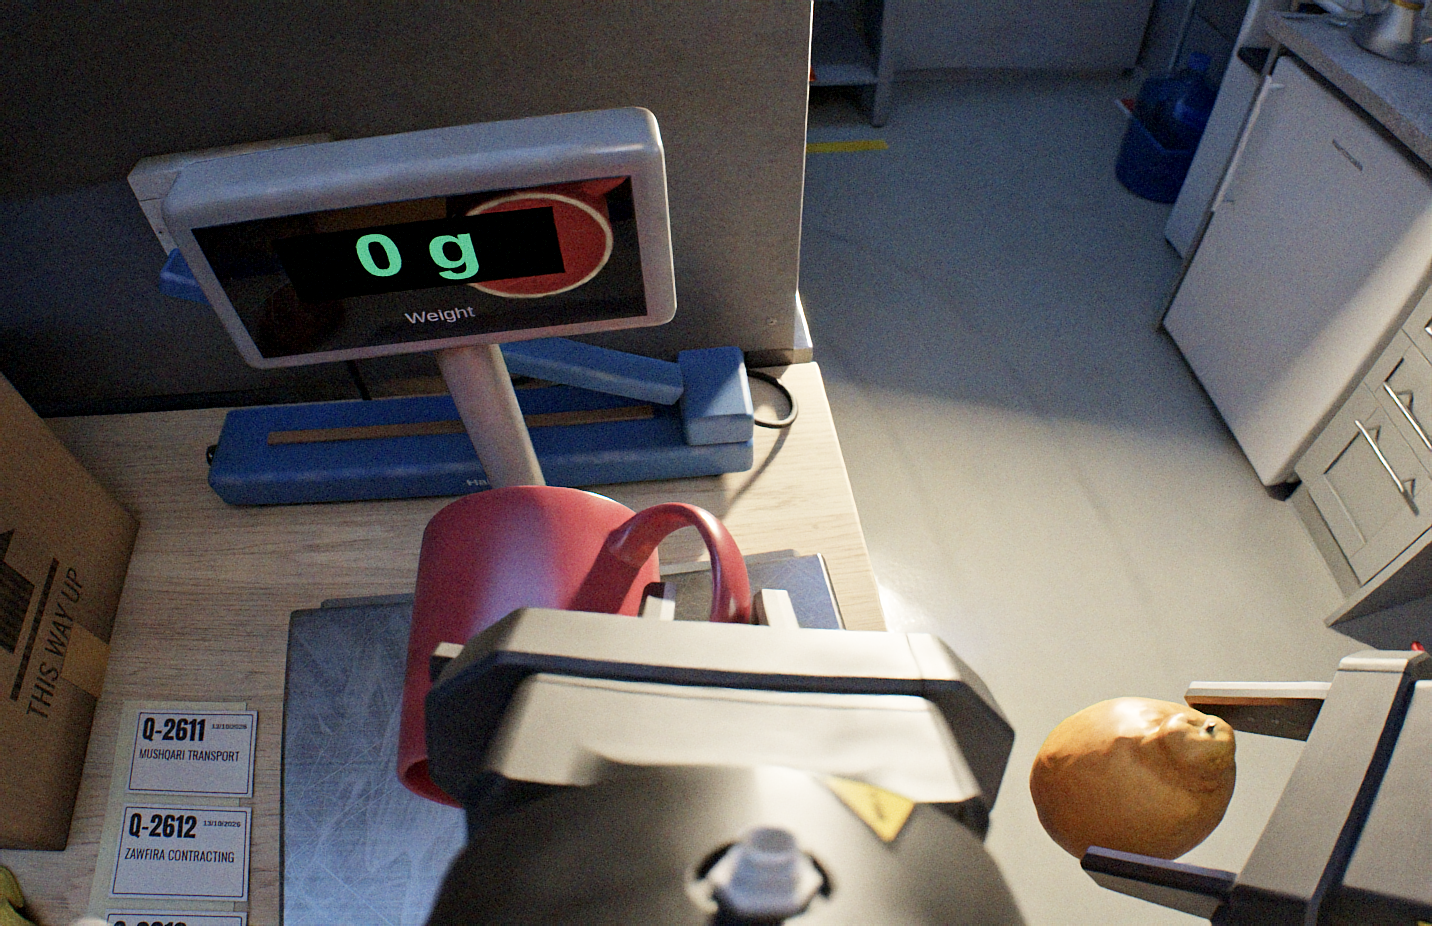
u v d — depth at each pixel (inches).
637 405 26.45
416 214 11.52
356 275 12.08
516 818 4.02
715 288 27.34
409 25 19.31
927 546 61.34
